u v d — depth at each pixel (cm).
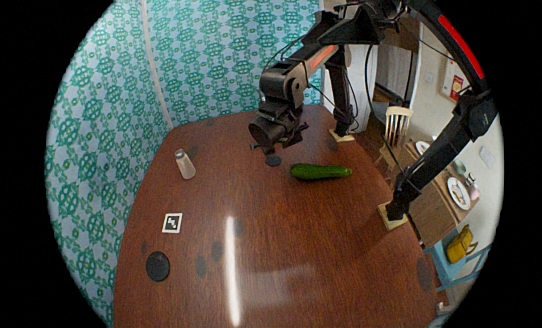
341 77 42.3
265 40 66.3
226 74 76.3
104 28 16.0
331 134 70.4
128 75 42.4
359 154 59.8
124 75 39.6
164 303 23.8
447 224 48.9
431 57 64.7
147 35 45.1
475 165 47.5
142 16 34.9
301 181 52.3
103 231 27.5
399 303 20.1
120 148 43.4
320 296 27.2
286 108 30.4
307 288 29.2
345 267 31.5
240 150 66.1
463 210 43.0
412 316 15.5
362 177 51.3
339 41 14.7
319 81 85.7
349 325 20.2
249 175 55.8
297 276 31.6
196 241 38.8
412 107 114.5
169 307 23.3
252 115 88.4
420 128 110.2
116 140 40.8
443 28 6.6
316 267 32.7
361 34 14.2
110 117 36.0
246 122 82.9
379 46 153.4
